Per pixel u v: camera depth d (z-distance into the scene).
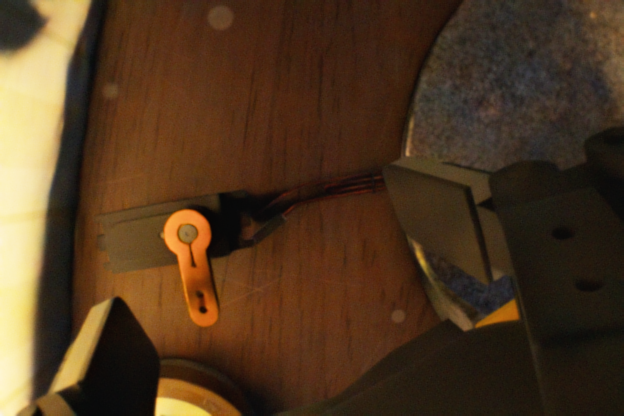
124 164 0.164
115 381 0.073
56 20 0.131
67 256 0.166
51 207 0.149
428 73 0.156
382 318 0.175
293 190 0.166
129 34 0.161
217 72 0.164
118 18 0.160
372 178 0.167
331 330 0.174
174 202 0.127
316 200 0.167
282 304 0.172
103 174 0.164
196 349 0.171
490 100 0.159
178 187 0.166
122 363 0.080
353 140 0.169
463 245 0.083
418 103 0.157
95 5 0.157
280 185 0.169
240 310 0.171
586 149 0.065
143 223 0.126
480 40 0.157
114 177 0.164
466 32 0.156
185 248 0.119
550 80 0.161
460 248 0.085
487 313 0.165
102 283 0.167
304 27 0.165
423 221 0.098
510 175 0.066
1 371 0.121
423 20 0.167
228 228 0.134
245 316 0.171
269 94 0.166
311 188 0.169
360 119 0.169
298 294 0.172
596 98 0.163
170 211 0.127
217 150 0.166
